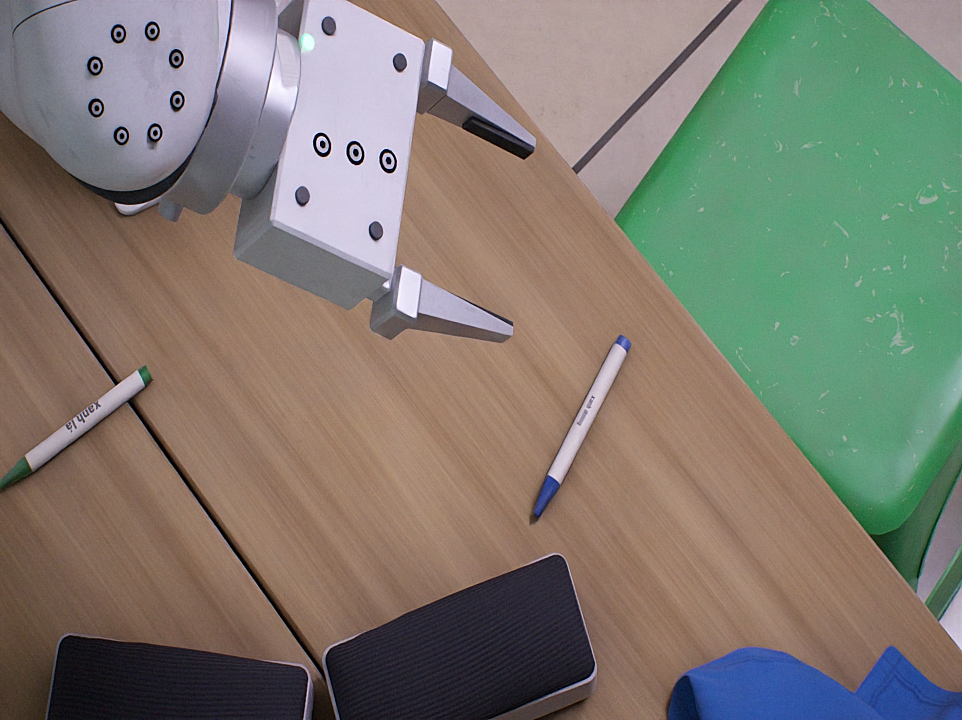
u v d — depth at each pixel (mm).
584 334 1251
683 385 1240
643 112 1919
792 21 1636
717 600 1202
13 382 1251
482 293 1260
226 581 1212
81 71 831
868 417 1543
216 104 897
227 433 1239
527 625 1154
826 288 1572
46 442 1230
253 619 1205
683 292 1575
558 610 1161
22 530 1225
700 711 1161
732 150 1607
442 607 1161
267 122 917
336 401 1243
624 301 1256
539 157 1285
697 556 1210
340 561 1215
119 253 1274
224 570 1214
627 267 1262
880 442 1537
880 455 1534
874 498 1523
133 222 1280
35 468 1230
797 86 1621
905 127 1608
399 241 1271
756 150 1606
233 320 1260
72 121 839
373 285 945
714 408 1235
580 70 1933
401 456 1232
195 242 1275
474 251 1268
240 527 1222
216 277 1268
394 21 1314
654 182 1600
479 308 974
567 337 1251
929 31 1935
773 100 1618
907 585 1203
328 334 1255
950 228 1584
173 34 839
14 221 1282
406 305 948
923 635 1193
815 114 1614
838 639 1194
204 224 1278
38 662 1202
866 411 1544
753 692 1166
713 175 1601
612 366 1235
